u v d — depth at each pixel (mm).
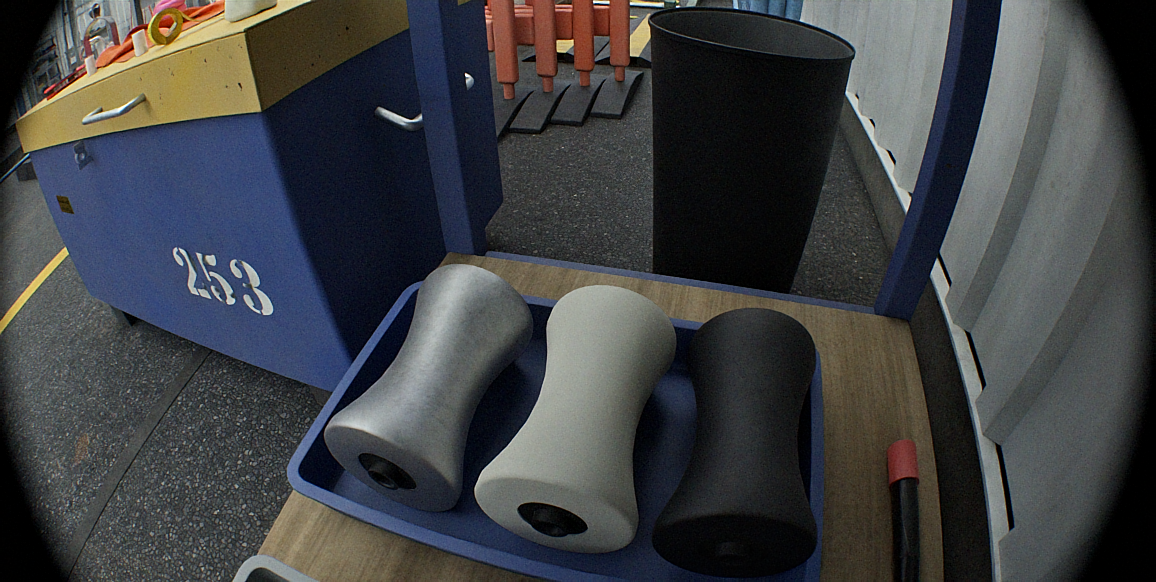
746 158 616
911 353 501
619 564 356
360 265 595
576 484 299
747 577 332
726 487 294
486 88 844
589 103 1518
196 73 373
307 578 296
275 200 460
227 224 506
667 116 660
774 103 560
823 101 566
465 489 409
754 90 555
